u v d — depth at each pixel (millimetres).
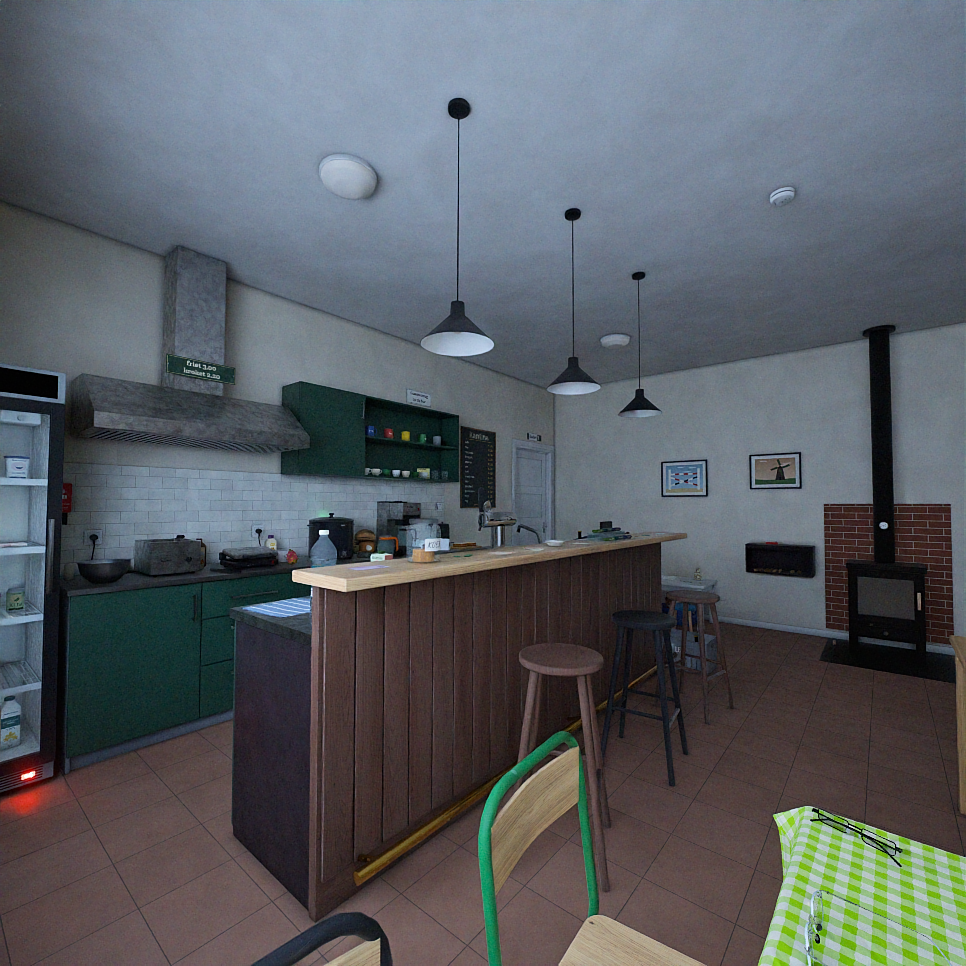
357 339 4398
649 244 3041
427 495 5024
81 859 1774
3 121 2058
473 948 1431
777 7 1577
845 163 2301
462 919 1532
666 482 5931
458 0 1564
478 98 1949
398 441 4415
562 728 2684
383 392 4616
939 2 1550
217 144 2201
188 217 2767
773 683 3592
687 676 3739
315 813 1527
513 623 2329
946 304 3898
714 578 5557
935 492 4373
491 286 3643
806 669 3900
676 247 3074
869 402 4697
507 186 2493
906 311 4048
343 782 1590
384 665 1732
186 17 1618
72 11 1594
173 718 2679
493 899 776
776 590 5158
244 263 3301
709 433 5637
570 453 6813
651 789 2245
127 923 1504
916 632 4037
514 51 1743
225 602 2905
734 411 5471
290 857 1636
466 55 1760
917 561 4432
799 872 747
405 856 1802
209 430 2892
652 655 3696
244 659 1891
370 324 4423
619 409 6361
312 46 1725
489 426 5849
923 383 4445
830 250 3092
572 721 2770
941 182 2426
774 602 5166
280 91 1916
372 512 4481
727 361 5502
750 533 5333
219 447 3322
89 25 1642
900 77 1830
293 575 1575
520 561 2060
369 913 1553
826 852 794
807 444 5015
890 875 743
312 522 3669
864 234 2904
